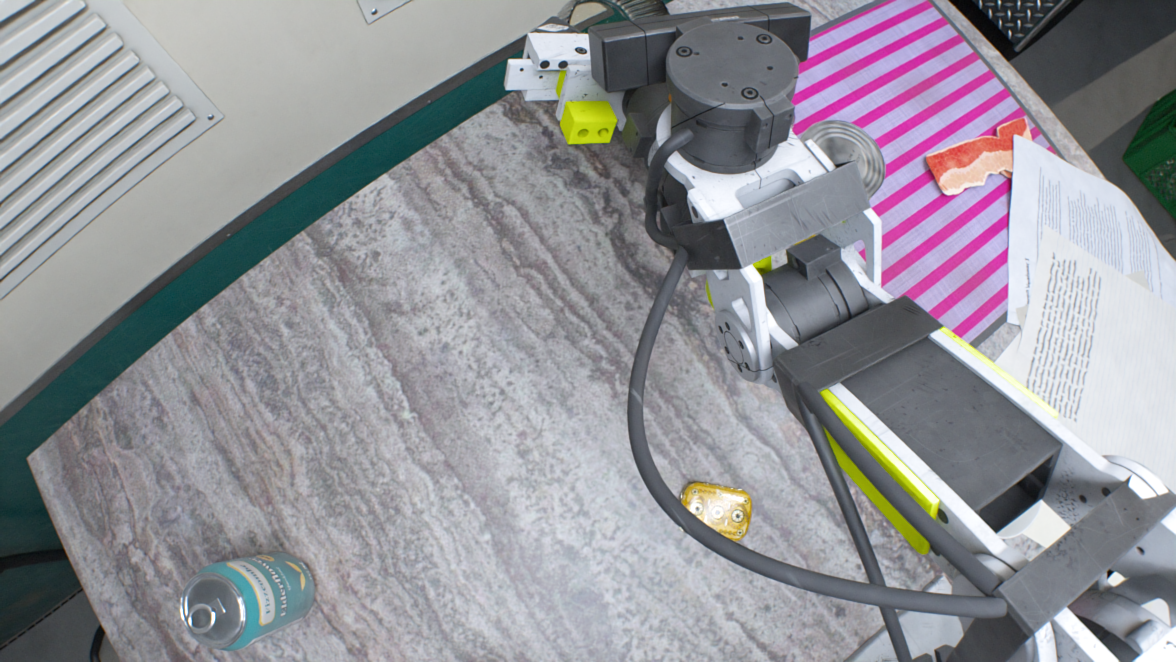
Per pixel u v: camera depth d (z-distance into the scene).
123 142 0.470
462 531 0.505
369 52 0.608
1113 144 1.644
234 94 0.534
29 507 0.841
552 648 0.484
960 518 0.195
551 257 0.559
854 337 0.271
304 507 0.506
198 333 0.539
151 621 0.477
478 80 0.767
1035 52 1.713
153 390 0.525
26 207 0.441
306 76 0.579
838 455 0.266
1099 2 1.789
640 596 0.495
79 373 0.691
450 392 0.531
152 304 0.698
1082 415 0.529
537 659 0.482
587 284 0.554
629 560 0.502
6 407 0.625
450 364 0.536
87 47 0.380
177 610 0.480
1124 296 0.557
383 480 0.513
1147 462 0.518
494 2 0.659
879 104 0.599
